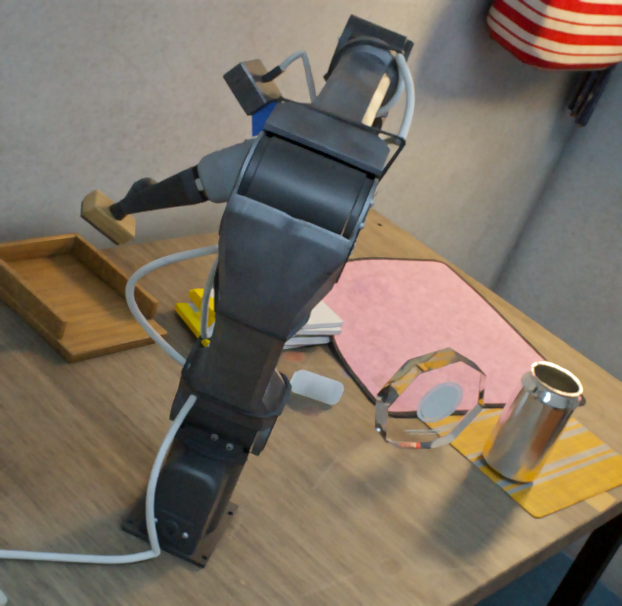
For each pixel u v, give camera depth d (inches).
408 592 42.30
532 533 48.16
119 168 54.72
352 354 55.16
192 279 56.24
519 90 78.03
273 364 33.50
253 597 39.31
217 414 38.16
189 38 53.09
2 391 43.95
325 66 61.47
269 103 41.04
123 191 55.83
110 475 42.04
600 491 52.69
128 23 49.96
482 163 80.23
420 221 78.66
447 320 61.82
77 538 38.78
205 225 61.95
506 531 47.64
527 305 92.17
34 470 40.86
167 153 56.51
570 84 82.86
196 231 61.69
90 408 44.94
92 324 49.02
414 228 78.62
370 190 29.30
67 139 51.29
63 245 52.73
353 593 41.22
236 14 54.39
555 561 92.17
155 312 52.52
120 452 43.33
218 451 39.31
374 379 53.97
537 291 91.42
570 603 64.73
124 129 53.47
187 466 38.38
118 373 47.54
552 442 49.69
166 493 38.86
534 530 48.39
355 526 44.47
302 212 29.11
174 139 56.30
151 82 52.97
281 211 29.12
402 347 57.46
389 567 43.12
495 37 67.97
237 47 55.74
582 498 51.66
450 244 83.84
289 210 29.14
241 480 44.43
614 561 90.87
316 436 48.66
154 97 53.67
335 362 54.31
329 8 58.97
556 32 66.35
